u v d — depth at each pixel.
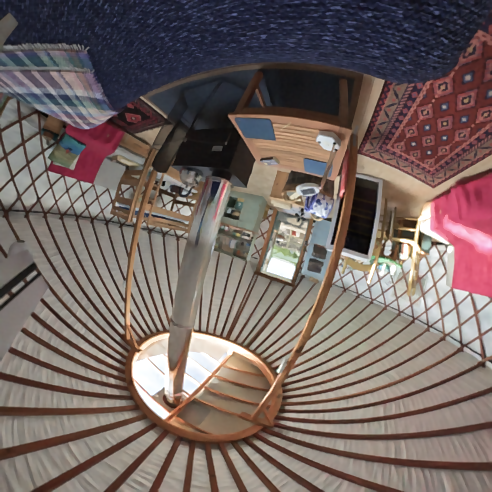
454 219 0.614
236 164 1.152
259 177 2.719
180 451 0.500
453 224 0.637
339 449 0.478
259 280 4.841
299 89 0.720
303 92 0.736
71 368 0.599
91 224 2.578
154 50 0.156
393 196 1.486
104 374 0.870
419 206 1.296
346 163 0.922
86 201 2.364
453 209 0.612
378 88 0.439
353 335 2.350
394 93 0.398
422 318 1.682
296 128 0.632
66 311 1.037
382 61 0.097
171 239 4.403
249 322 3.203
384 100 0.486
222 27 0.118
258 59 0.213
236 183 1.371
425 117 0.385
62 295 1.114
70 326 0.937
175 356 1.129
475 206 0.373
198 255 1.107
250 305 3.730
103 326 1.446
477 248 0.518
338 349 2.150
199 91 0.911
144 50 0.149
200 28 0.118
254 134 0.781
